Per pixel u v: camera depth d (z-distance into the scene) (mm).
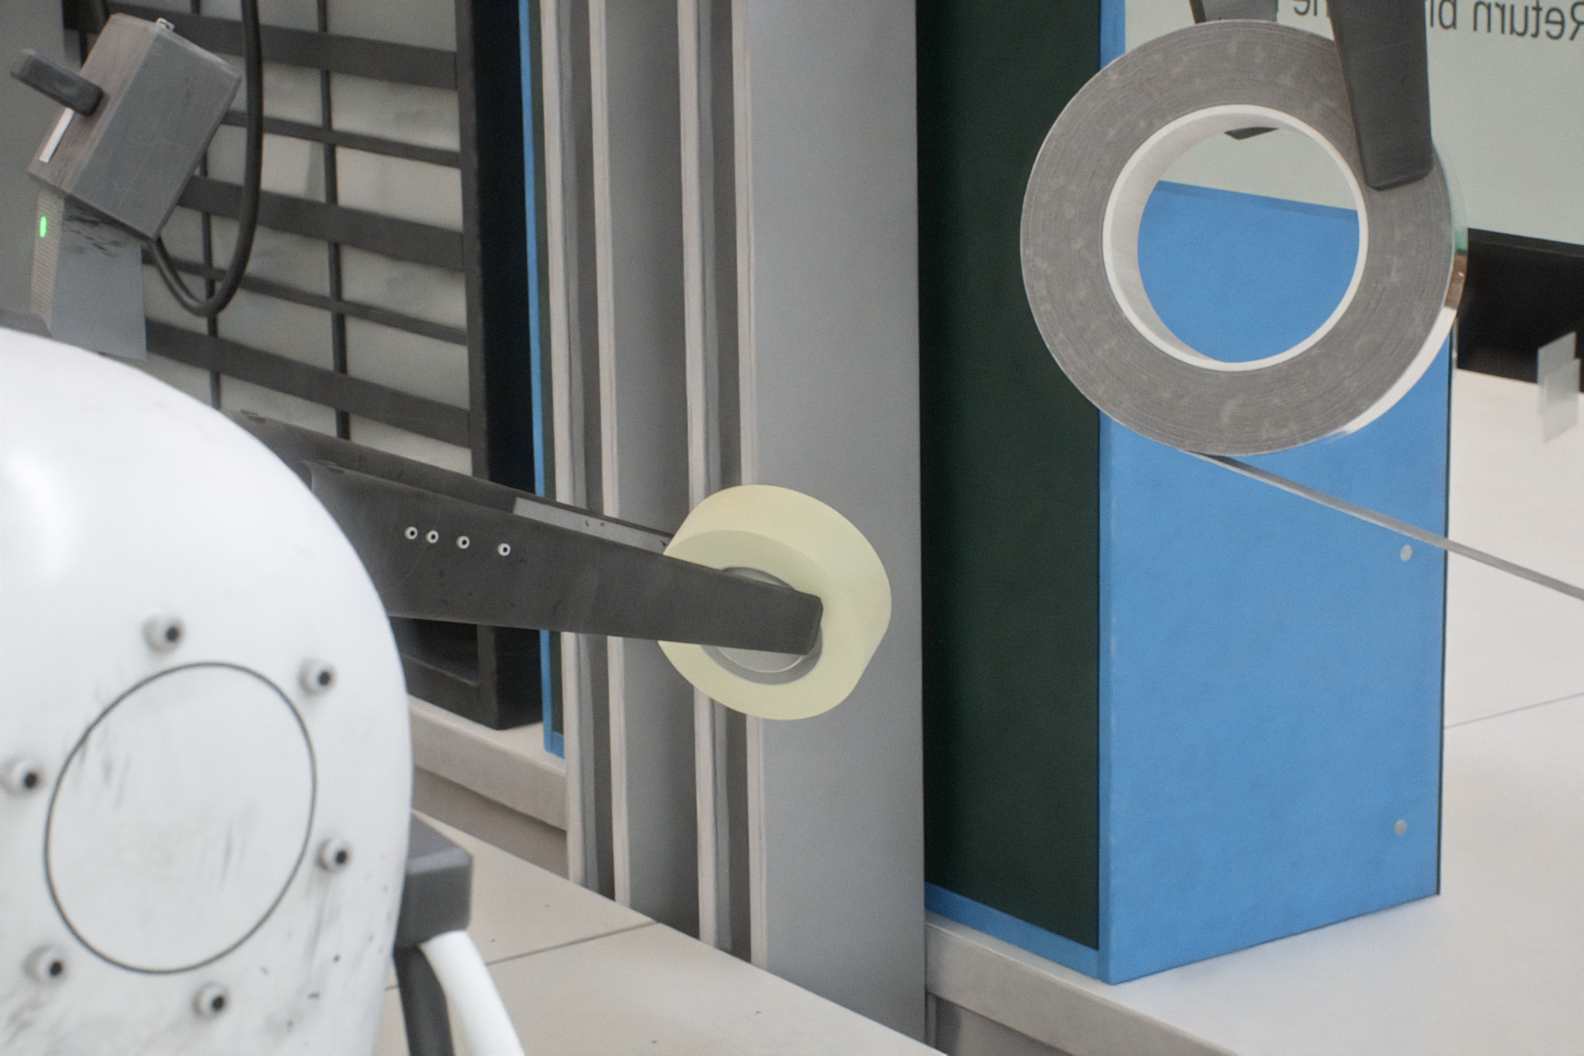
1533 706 1597
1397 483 1305
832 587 873
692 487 1288
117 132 798
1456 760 1519
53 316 810
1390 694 1322
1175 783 1268
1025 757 1288
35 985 408
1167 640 1254
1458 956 1292
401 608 820
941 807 1331
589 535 845
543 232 1492
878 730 1304
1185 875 1278
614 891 1405
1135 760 1255
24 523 405
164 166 803
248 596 417
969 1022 1333
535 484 1526
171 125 802
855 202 1258
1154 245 1220
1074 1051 1275
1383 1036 1219
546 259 1493
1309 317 1267
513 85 1531
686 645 899
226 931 421
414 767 1640
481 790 1580
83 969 411
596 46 1295
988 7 1244
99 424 419
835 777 1297
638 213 1312
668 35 1306
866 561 883
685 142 1260
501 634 1575
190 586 412
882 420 1281
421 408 1592
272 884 425
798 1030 1234
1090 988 1268
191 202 1739
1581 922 1324
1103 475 1231
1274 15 783
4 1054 410
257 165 1654
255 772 419
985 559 1289
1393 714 1325
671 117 1313
